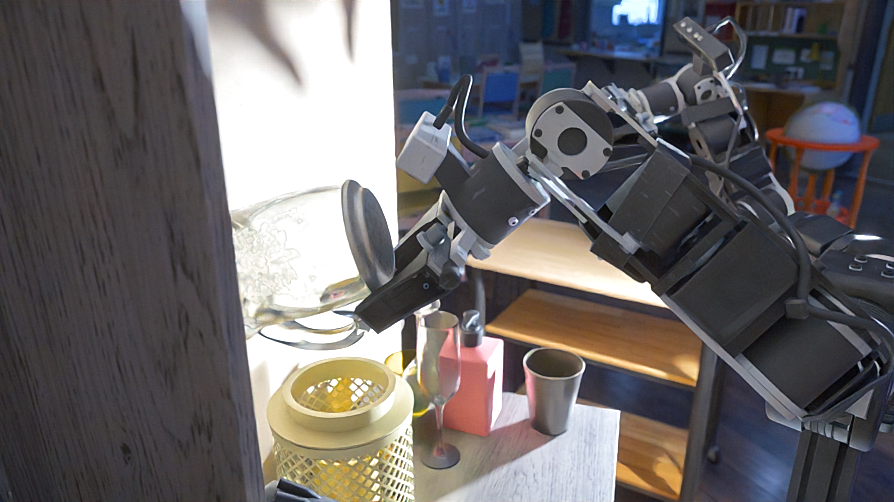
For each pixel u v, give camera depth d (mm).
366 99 985
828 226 900
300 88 792
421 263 436
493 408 983
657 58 7531
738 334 429
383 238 490
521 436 974
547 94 470
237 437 355
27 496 428
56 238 343
